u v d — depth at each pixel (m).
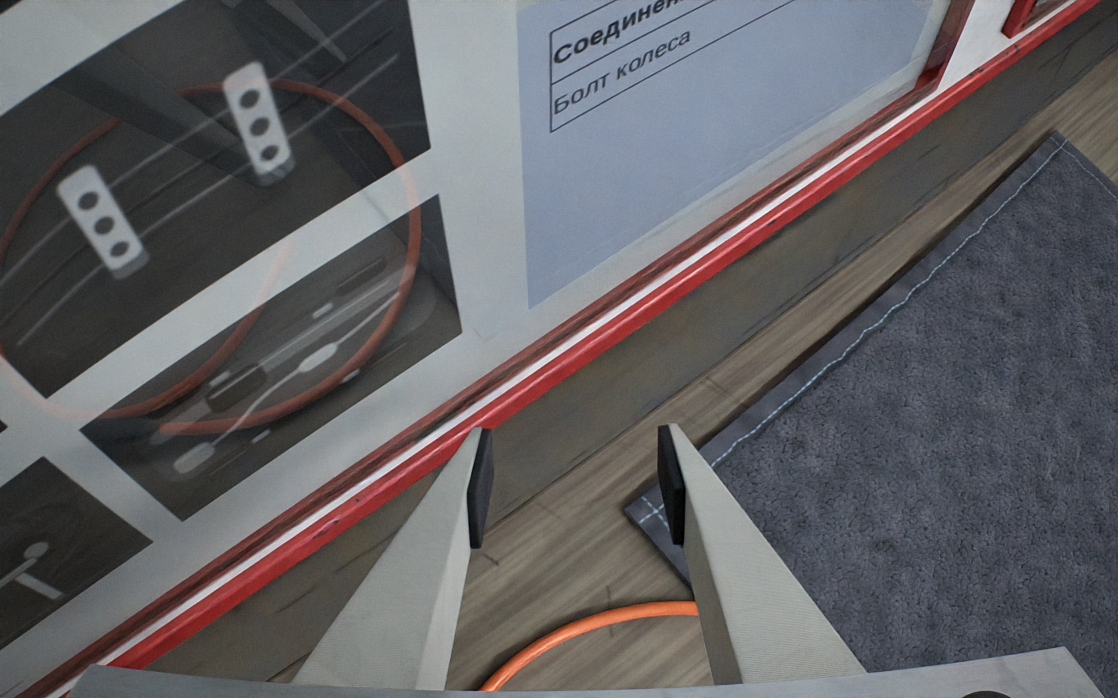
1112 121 0.431
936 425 0.350
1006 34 0.377
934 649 0.311
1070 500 0.335
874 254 0.389
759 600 0.120
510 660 0.311
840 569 0.325
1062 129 0.426
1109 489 0.336
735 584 0.125
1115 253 0.388
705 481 0.161
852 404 0.354
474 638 0.319
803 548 0.329
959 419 0.351
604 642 0.318
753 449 0.346
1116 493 0.335
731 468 0.343
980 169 0.412
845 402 0.354
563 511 0.340
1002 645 0.310
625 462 0.348
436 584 0.128
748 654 0.108
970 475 0.340
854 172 0.377
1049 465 0.342
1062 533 0.329
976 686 0.072
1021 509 0.334
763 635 0.112
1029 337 0.367
